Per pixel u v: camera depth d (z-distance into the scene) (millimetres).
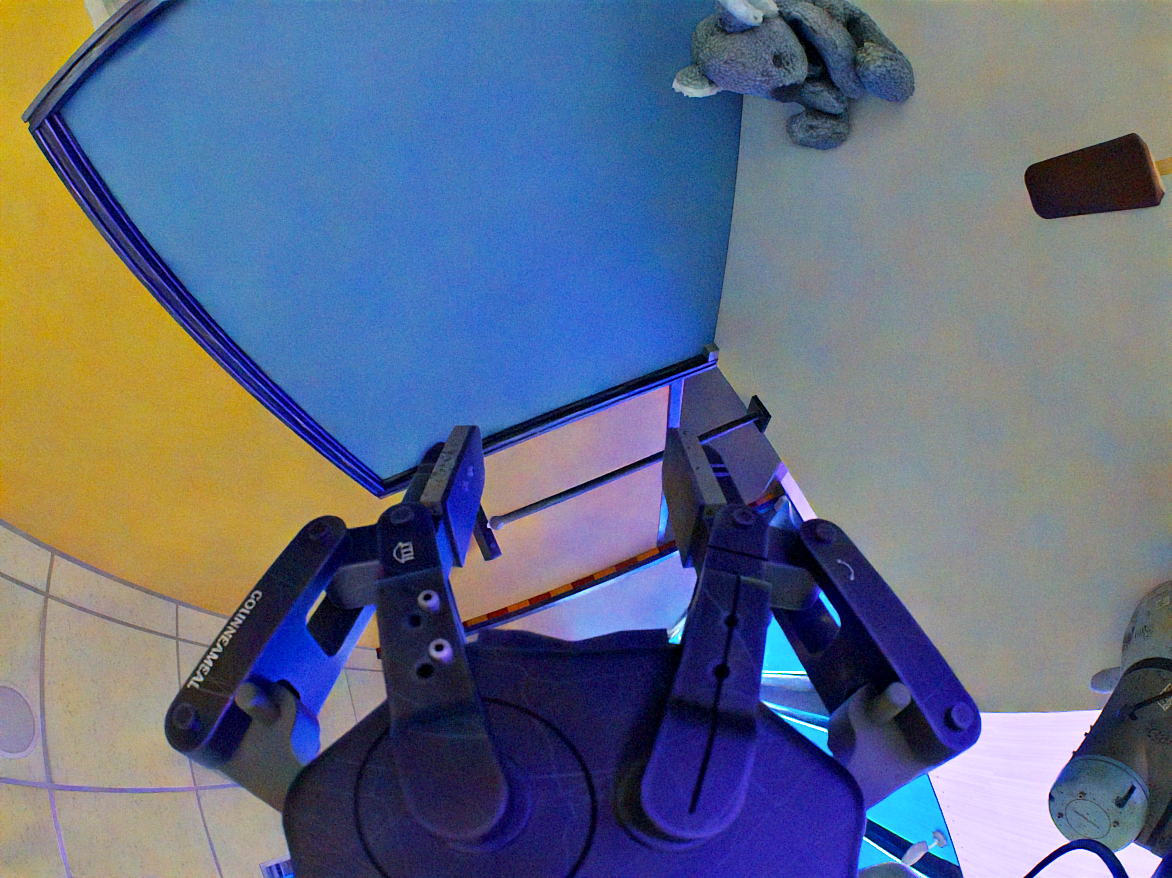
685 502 102
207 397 594
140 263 268
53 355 313
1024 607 277
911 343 381
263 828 821
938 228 280
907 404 421
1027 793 665
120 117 149
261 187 319
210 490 771
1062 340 191
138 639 791
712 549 77
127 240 238
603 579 2583
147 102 161
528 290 616
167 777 590
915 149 256
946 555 408
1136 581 131
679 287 727
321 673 64
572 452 1285
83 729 384
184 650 992
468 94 345
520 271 582
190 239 310
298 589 62
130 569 815
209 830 597
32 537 465
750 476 2215
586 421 1177
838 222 410
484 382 746
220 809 707
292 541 72
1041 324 208
